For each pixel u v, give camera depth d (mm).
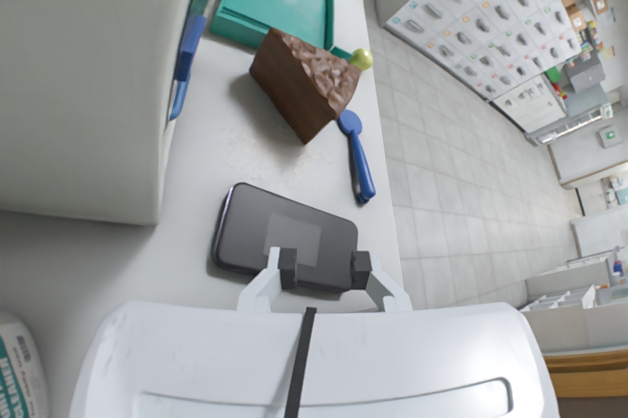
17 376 54
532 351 111
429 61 2806
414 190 1892
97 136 63
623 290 1913
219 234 187
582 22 2361
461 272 1988
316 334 101
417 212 1842
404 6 2104
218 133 221
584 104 3917
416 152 2052
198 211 193
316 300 241
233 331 93
